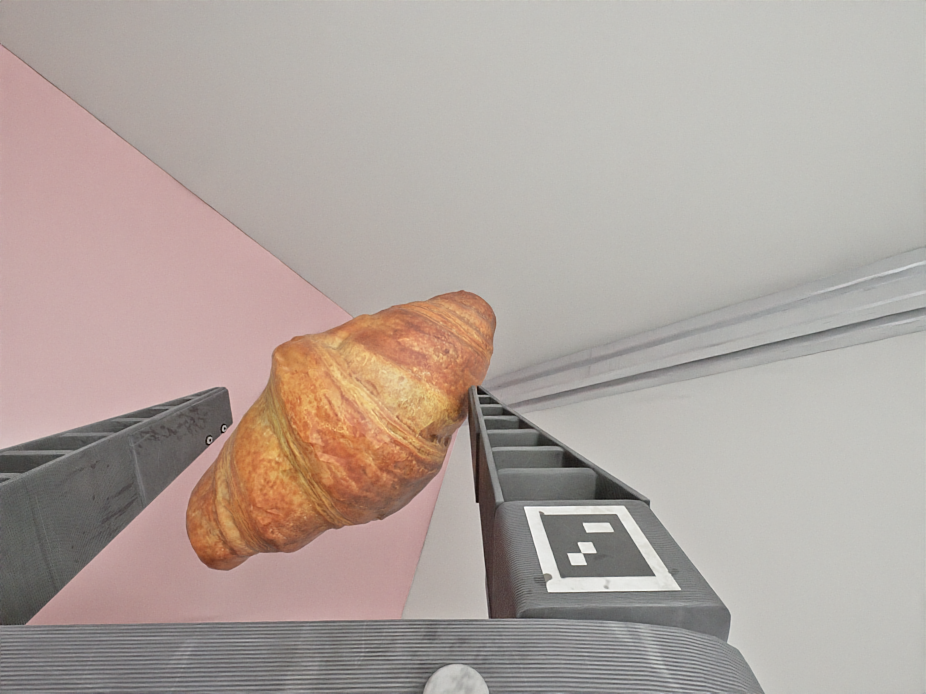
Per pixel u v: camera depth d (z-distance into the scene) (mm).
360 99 291
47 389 300
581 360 430
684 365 365
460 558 434
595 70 239
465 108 276
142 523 316
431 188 332
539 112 265
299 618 374
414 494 155
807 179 253
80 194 348
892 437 248
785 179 256
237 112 327
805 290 302
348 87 287
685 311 359
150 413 127
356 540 432
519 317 425
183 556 328
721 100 234
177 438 125
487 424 118
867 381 274
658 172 274
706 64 223
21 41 331
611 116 255
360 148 322
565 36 230
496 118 276
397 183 338
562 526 64
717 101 234
